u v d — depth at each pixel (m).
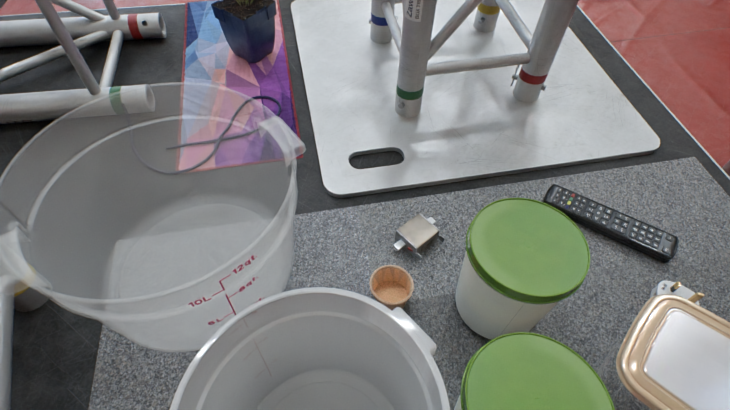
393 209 0.747
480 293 0.536
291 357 0.538
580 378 0.430
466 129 0.852
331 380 0.580
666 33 2.135
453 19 0.746
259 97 0.904
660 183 0.790
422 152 0.815
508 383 0.426
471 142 0.832
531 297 0.481
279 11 1.096
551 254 0.510
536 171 0.805
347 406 0.561
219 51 0.997
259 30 0.925
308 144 0.836
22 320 0.628
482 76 0.947
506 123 0.863
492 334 0.593
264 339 0.474
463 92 0.916
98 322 0.627
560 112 0.883
